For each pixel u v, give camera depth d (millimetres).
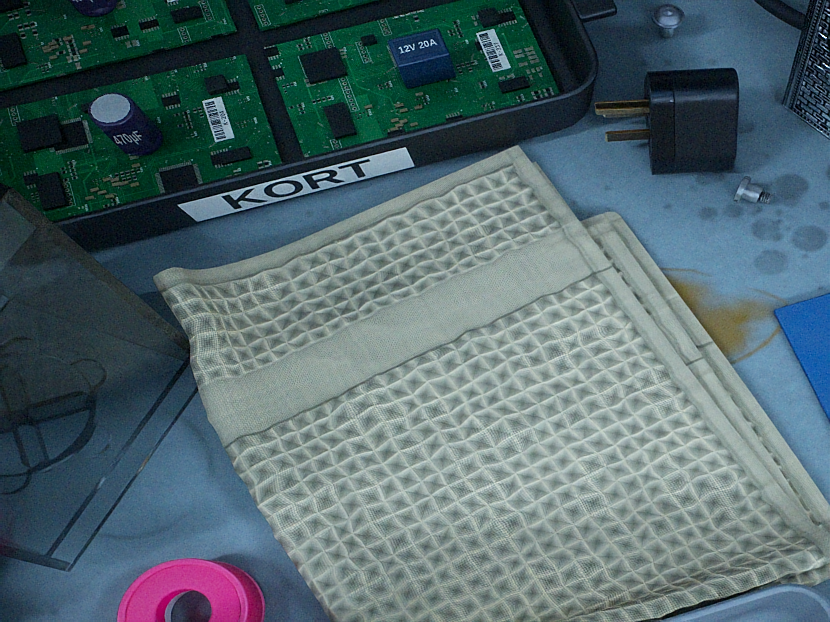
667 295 397
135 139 393
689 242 408
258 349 379
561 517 365
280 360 379
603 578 358
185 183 403
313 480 365
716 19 437
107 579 367
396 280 391
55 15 423
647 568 359
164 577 351
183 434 382
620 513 366
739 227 410
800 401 391
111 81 418
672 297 397
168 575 351
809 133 423
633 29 435
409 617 354
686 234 409
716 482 370
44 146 405
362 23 428
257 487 361
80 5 413
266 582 368
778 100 427
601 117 423
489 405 376
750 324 399
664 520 366
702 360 385
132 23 423
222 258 402
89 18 423
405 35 424
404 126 412
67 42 420
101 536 371
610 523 365
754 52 433
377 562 358
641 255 402
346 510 364
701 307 400
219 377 363
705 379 383
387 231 400
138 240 403
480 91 418
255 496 362
